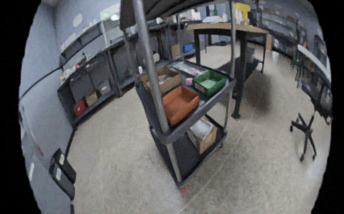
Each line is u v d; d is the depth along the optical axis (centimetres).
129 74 208.7
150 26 189.1
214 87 44.0
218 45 370.1
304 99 65.8
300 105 65.6
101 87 172.5
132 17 34.7
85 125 148.6
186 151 66.8
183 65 80.8
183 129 33.3
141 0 15.1
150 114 39.7
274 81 126.9
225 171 63.5
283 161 44.1
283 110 78.3
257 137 72.4
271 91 110.3
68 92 142.2
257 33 78.1
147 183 69.0
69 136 115.8
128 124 125.5
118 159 88.0
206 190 58.2
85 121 160.3
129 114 141.7
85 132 131.6
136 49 234.4
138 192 63.9
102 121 144.4
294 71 140.3
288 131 57.6
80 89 170.9
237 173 59.1
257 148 65.5
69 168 60.5
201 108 36.1
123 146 99.7
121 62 222.8
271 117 80.3
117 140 107.6
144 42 19.0
